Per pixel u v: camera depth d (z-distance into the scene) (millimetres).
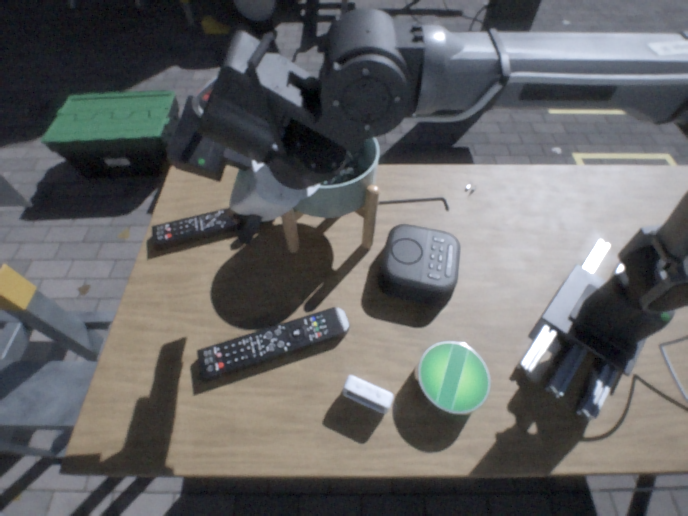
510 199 740
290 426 503
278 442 492
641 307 480
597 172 784
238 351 542
